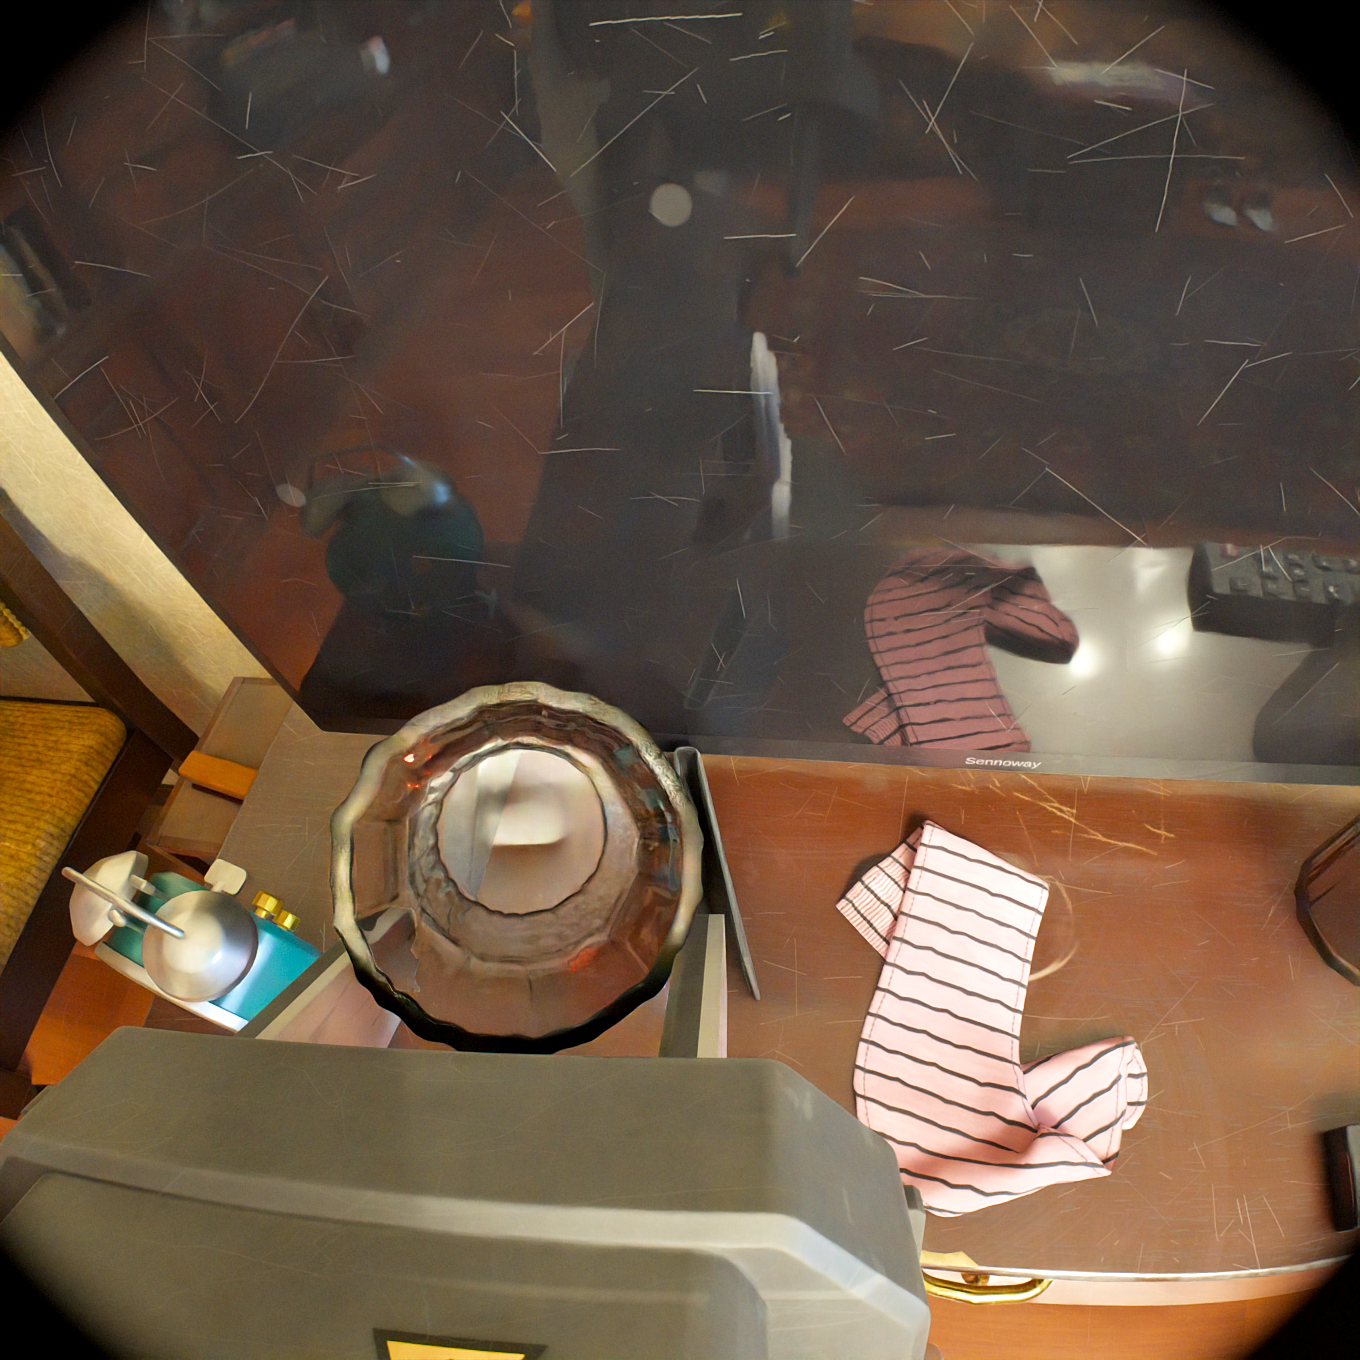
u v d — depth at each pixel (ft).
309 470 0.858
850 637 0.958
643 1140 0.256
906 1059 1.080
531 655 1.096
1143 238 0.526
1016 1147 0.954
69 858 2.314
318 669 1.219
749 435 0.735
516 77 0.504
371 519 0.911
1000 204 0.528
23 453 1.974
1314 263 0.506
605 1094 0.278
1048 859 1.229
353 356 0.723
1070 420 0.665
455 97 0.520
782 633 0.971
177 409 0.804
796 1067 1.103
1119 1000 1.084
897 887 1.207
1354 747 0.976
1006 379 0.644
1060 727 1.046
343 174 0.575
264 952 1.041
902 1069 1.072
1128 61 0.432
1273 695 0.918
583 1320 0.199
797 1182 0.239
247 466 0.865
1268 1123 0.947
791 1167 0.244
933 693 1.027
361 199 0.592
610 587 0.948
